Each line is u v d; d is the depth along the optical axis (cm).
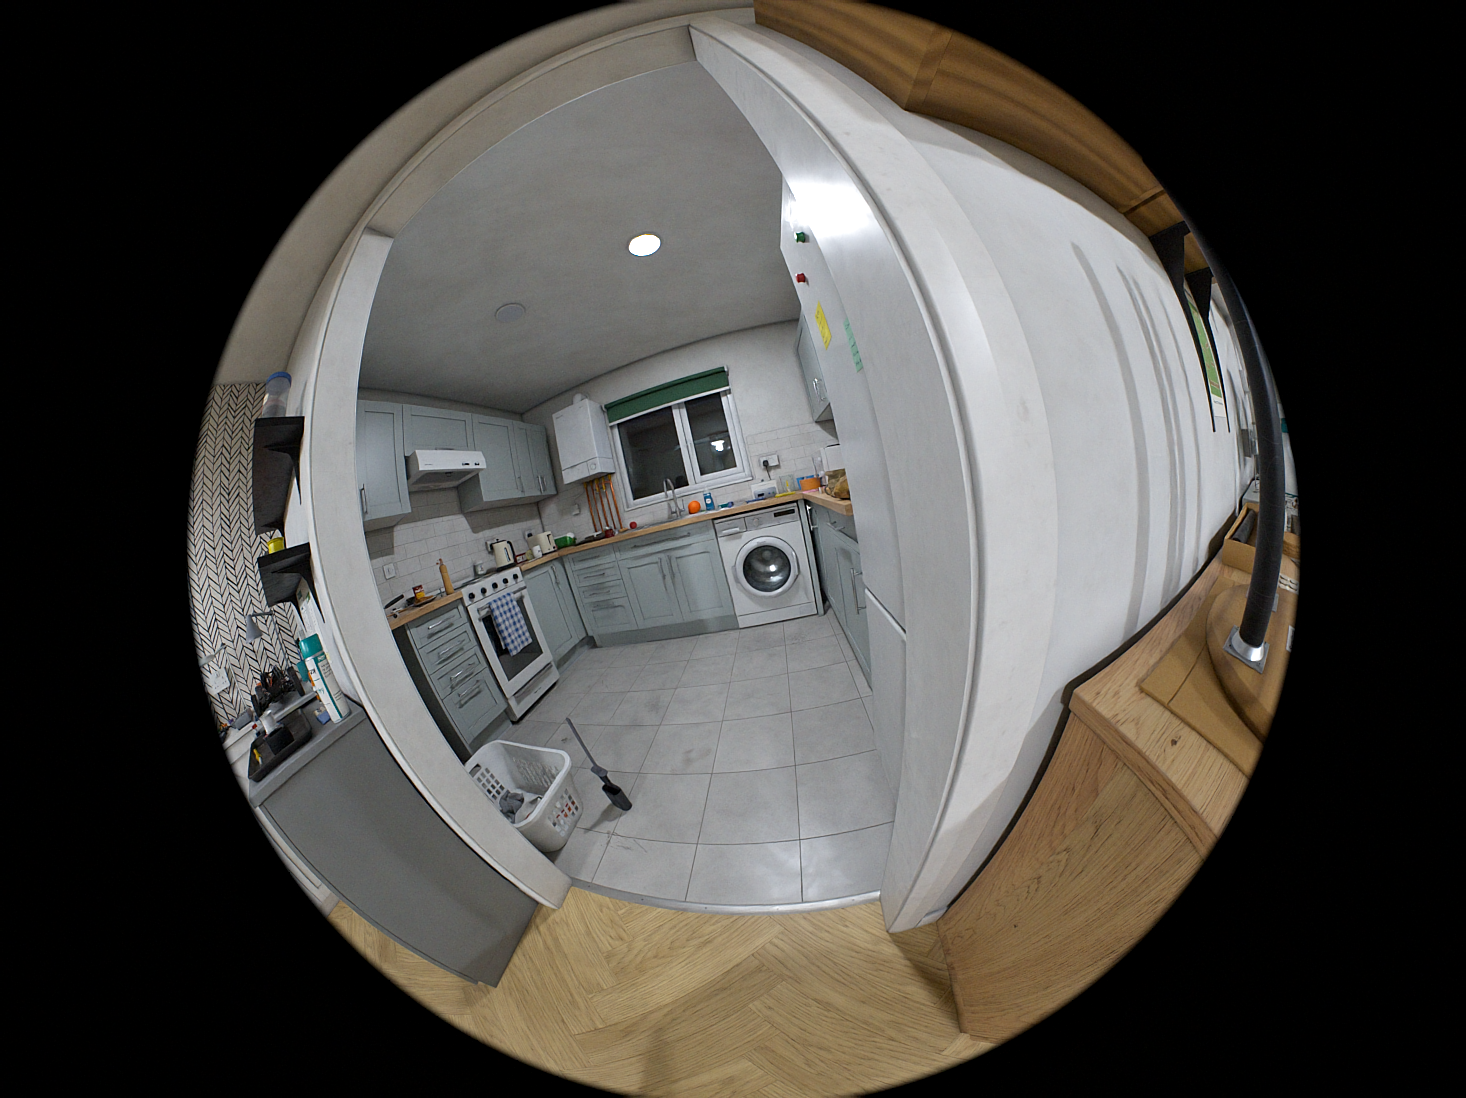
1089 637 15.7
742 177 76.2
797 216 44.3
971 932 16.1
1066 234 8.1
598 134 35.8
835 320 52.0
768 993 21.3
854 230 14.7
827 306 53.1
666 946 36.4
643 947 35.2
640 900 51.6
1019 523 13.6
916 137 8.0
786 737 119.5
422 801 32.3
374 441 90.0
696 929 42.6
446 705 103.0
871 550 72.3
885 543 60.9
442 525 167.4
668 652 225.4
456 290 79.7
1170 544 12.7
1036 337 12.0
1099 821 7.3
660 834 78.6
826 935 36.4
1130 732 7.8
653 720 147.5
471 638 134.2
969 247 10.2
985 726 16.7
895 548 55.5
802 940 36.3
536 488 250.3
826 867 58.2
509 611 160.2
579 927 38.0
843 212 14.5
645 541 228.2
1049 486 12.9
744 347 246.4
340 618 26.0
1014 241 10.1
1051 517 13.2
